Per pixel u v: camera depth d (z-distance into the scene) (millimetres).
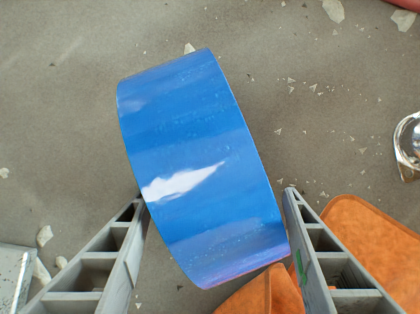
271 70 247
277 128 243
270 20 251
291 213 123
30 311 78
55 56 247
